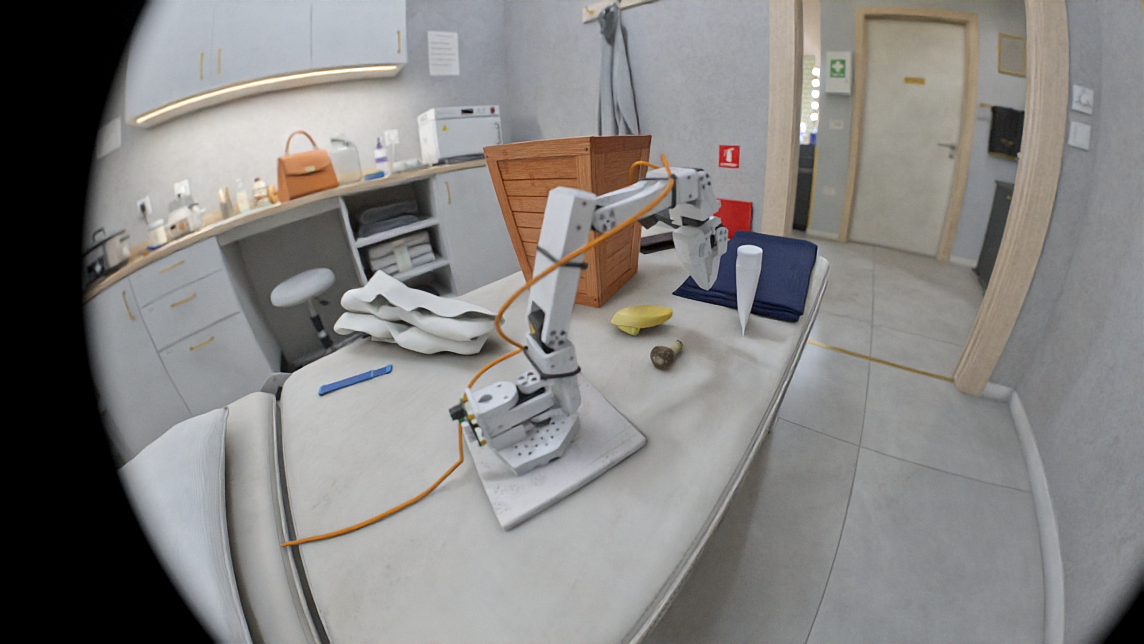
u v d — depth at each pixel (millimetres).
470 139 1687
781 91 1144
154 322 399
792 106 1141
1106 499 253
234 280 777
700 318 568
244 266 948
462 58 1776
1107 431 344
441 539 209
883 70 2238
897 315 1656
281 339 1169
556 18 1651
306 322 1294
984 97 1766
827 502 757
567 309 284
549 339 280
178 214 525
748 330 531
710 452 322
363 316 470
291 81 930
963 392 1039
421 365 437
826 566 589
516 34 1885
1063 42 476
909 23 1953
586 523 245
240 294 811
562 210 272
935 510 646
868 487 774
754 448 344
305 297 1020
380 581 158
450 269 1693
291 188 915
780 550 651
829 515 719
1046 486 503
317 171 1040
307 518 185
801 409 1107
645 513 257
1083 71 467
